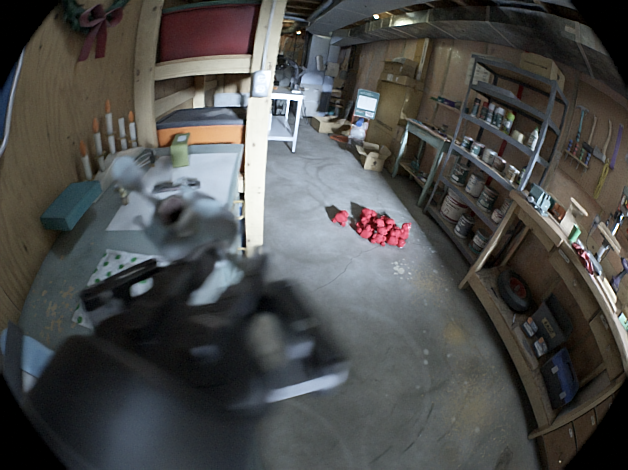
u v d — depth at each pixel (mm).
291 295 109
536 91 1018
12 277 123
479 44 1471
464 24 1194
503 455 476
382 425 801
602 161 528
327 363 72
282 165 2772
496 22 800
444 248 1976
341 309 1341
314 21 2853
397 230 1868
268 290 118
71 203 282
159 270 111
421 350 1158
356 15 2104
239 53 718
